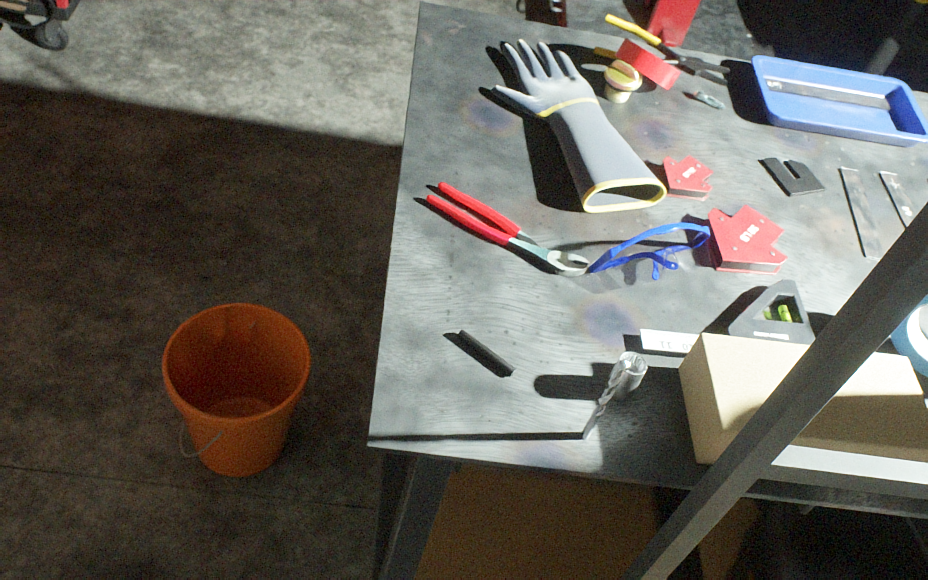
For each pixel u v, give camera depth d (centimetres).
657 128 117.7
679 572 150.8
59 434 169.5
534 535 149.7
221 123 235.3
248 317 165.5
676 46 270.4
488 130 110.9
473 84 116.6
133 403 176.7
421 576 141.5
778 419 64.6
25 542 155.2
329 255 211.8
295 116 242.6
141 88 238.6
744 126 121.7
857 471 71.1
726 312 97.6
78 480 164.3
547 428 83.3
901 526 129.4
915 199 117.8
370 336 198.3
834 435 80.9
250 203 218.2
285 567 160.7
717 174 113.5
